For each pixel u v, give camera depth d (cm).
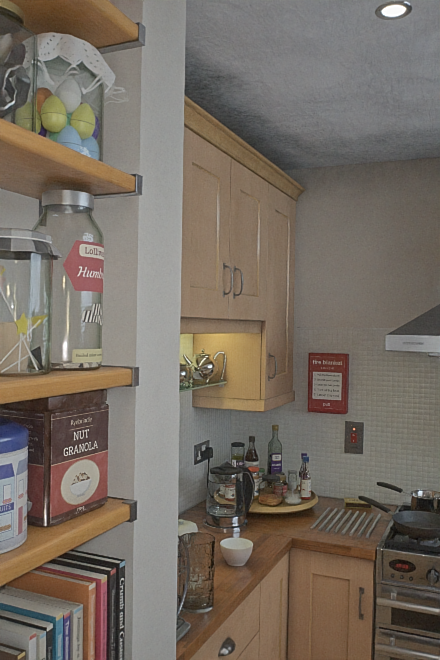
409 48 165.1
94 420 107.9
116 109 116.2
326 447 288.6
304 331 292.8
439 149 257.7
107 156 116.9
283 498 269.1
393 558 219.4
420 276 272.3
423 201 271.7
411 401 273.4
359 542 227.1
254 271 242.0
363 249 282.2
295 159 278.0
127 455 115.1
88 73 114.9
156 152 119.8
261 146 258.9
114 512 108.0
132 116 114.8
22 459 90.3
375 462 279.6
